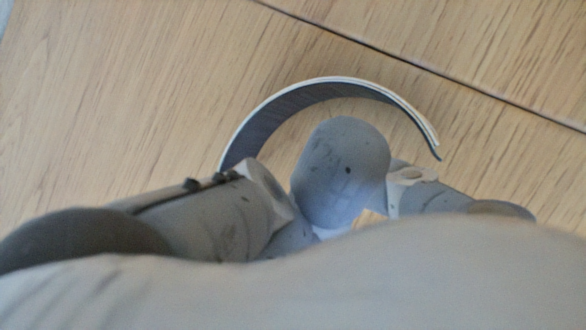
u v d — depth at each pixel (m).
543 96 0.168
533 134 0.169
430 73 0.196
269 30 0.251
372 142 0.083
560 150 0.163
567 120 0.163
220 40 0.274
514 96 0.174
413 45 0.200
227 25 0.271
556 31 0.167
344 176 0.083
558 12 0.167
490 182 0.176
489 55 0.181
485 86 0.181
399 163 0.128
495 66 0.179
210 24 0.280
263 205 0.072
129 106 0.324
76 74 0.372
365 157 0.082
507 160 0.173
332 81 0.192
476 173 0.180
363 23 0.216
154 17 0.315
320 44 0.230
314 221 0.092
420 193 0.109
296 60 0.238
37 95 0.411
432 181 0.113
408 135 0.198
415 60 0.199
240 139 0.226
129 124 0.322
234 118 0.261
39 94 0.408
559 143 0.164
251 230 0.063
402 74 0.202
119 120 0.330
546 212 0.164
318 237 0.094
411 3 0.202
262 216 0.069
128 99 0.326
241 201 0.064
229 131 0.263
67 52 0.384
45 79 0.404
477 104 0.182
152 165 0.303
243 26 0.263
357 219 0.209
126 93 0.328
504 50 0.177
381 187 0.125
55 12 0.403
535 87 0.170
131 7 0.333
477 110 0.182
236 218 0.058
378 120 0.207
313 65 0.231
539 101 0.169
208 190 0.059
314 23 0.235
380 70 0.209
